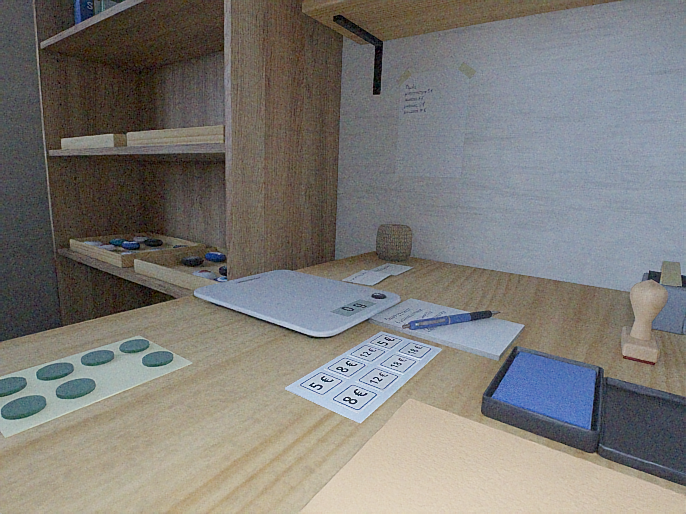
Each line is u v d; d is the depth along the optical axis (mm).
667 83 572
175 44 1045
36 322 1829
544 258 704
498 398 271
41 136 1743
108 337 375
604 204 640
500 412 264
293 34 753
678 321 442
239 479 206
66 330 386
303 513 121
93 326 399
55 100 1159
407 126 822
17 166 1685
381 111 853
